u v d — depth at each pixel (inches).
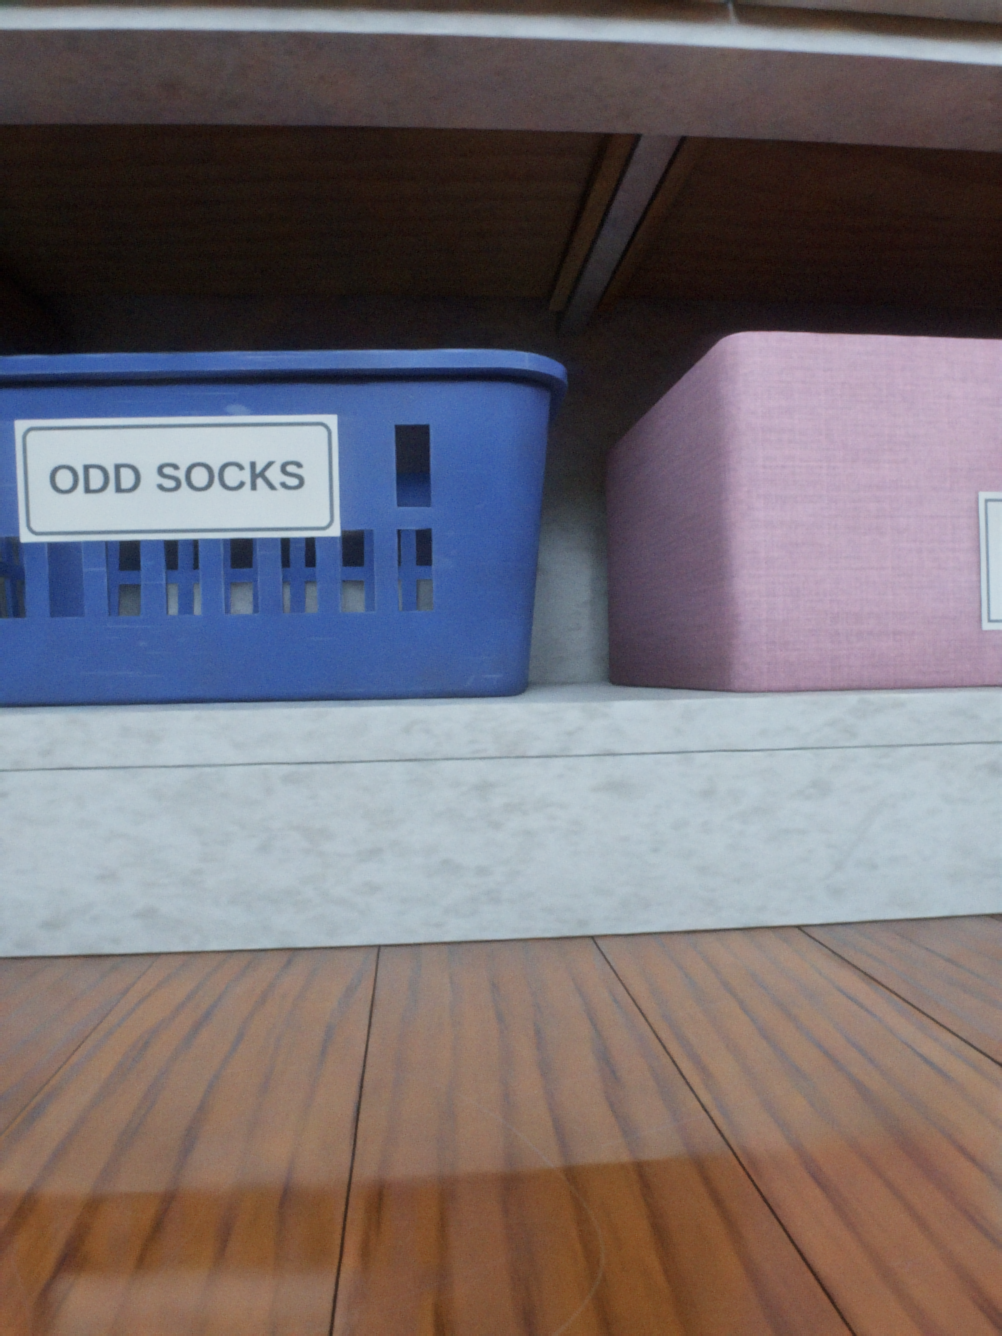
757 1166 6.78
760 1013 9.81
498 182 18.78
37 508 14.29
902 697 13.17
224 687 14.72
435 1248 5.89
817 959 11.53
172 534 14.44
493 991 10.68
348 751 12.52
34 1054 9.01
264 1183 6.68
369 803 12.52
